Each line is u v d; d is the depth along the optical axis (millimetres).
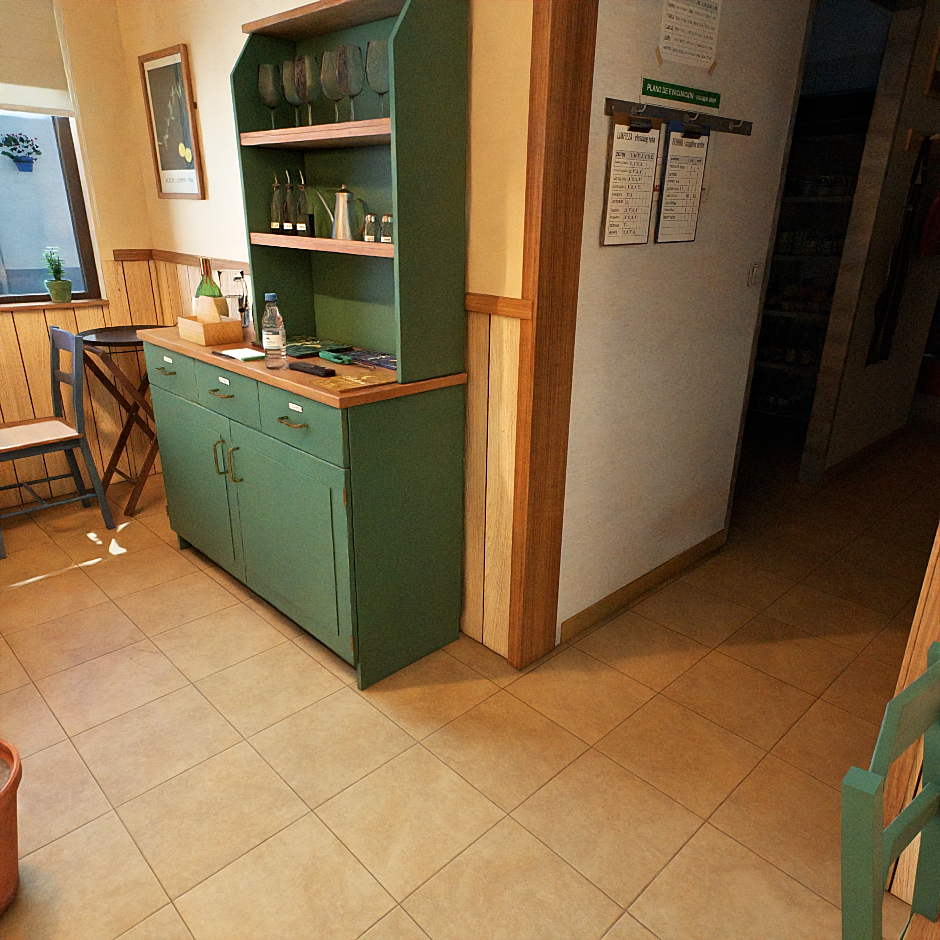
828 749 1965
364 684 2161
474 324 2063
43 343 3331
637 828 1703
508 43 1755
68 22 3101
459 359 2083
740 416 2932
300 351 2286
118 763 1881
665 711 2094
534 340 1897
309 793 1788
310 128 1985
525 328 1910
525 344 1923
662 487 2628
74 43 3132
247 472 2316
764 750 1955
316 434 1953
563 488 2167
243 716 2050
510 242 1894
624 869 1600
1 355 3232
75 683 2187
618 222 2001
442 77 1791
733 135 2330
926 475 3998
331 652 2342
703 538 2993
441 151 1846
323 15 1978
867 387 3948
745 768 1891
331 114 2257
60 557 2948
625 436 2358
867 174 3327
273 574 2356
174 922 1477
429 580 2243
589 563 2410
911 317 4149
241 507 2421
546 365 1956
